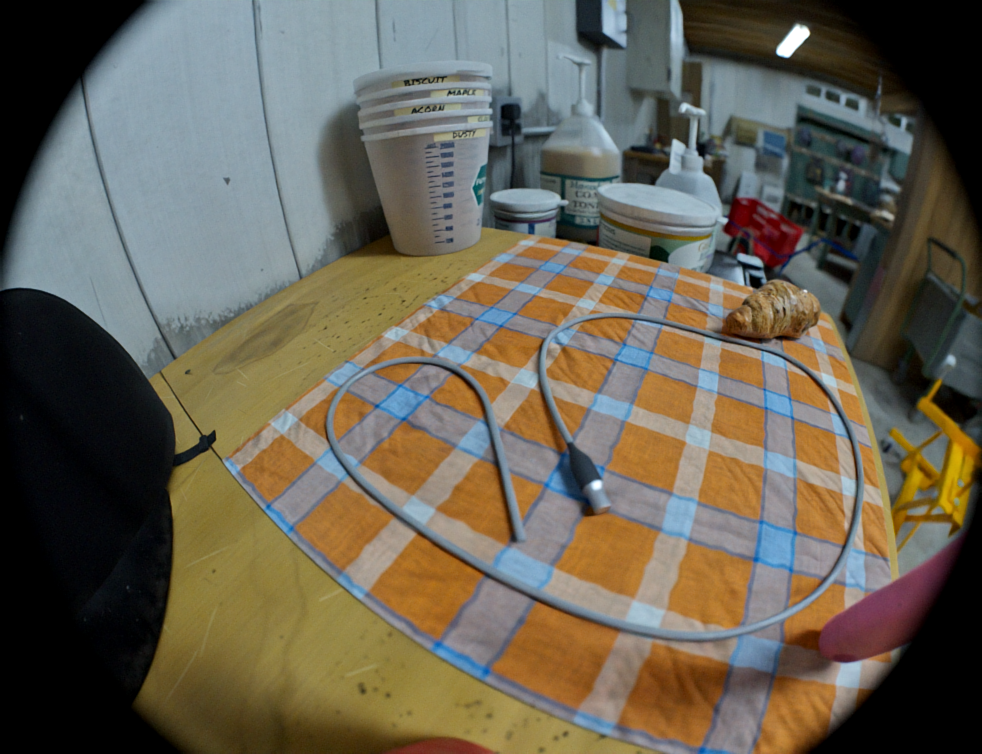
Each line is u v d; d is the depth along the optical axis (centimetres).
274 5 23.2
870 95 230.9
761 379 24.6
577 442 21.4
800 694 7.7
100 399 12.6
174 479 18.7
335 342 31.1
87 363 12.4
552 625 13.0
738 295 35.9
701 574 14.0
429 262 44.0
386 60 40.3
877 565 11.0
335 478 19.7
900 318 130.1
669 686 10.0
